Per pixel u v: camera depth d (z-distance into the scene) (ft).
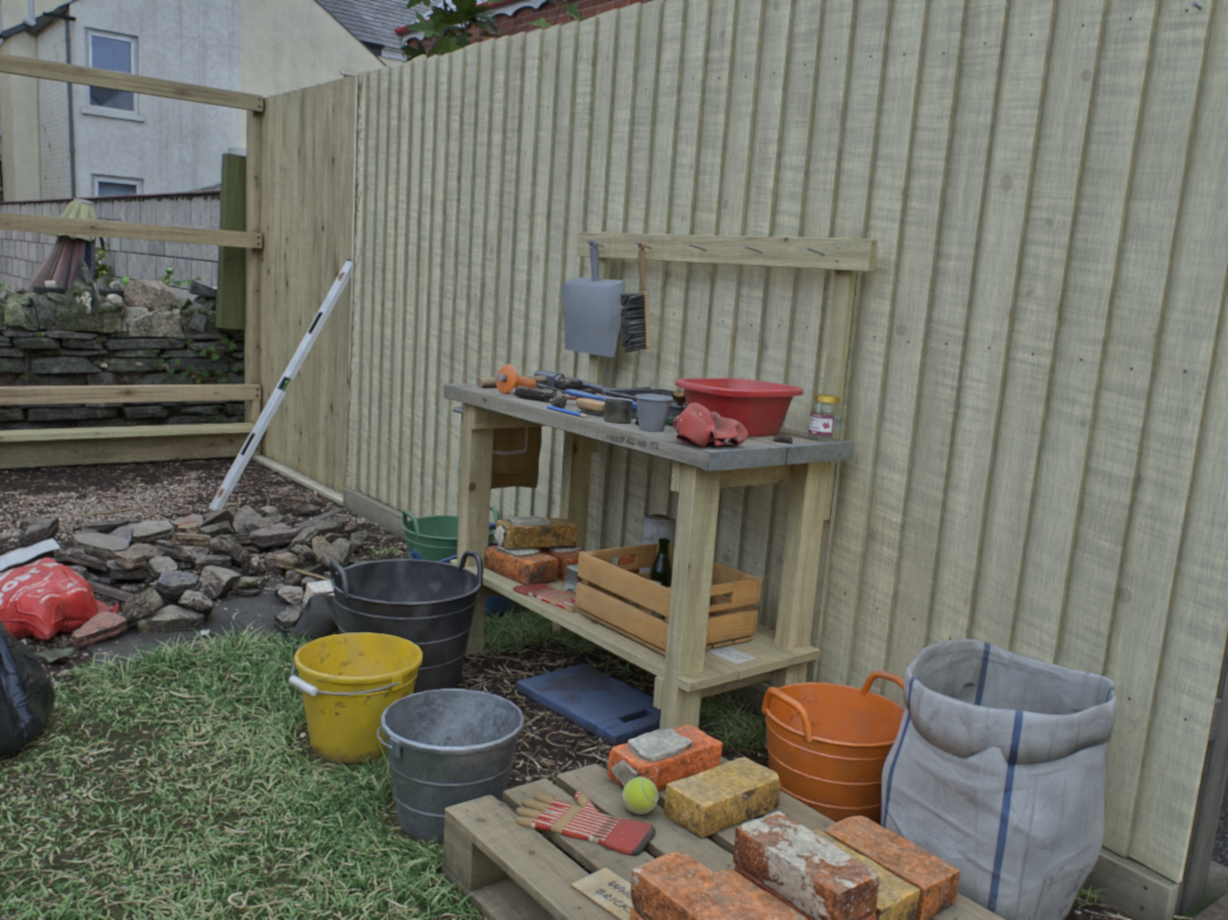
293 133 16.582
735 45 8.778
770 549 8.804
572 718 8.589
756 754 8.264
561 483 10.397
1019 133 6.795
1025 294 6.850
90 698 8.371
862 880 5.045
